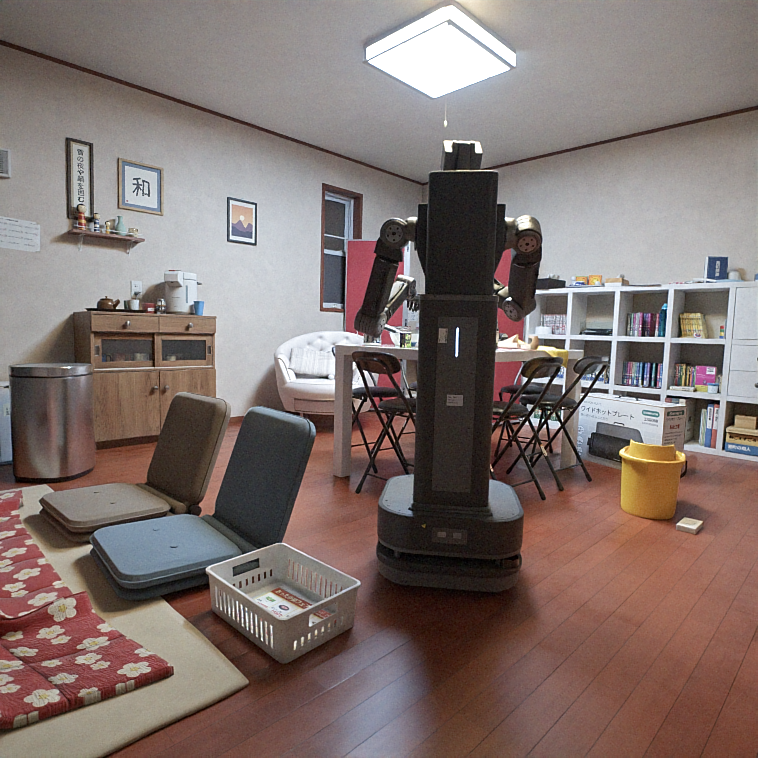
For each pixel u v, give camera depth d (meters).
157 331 3.264
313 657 1.194
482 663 1.189
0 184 2.925
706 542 1.933
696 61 2.902
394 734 0.968
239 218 4.023
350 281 4.800
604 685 1.119
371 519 2.095
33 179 3.038
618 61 2.942
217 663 1.143
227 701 1.041
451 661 1.194
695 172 3.704
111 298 3.413
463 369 1.452
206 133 3.777
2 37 2.828
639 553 1.823
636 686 1.117
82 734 0.924
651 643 1.279
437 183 1.432
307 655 1.201
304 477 2.666
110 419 3.106
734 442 3.353
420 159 4.762
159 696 1.032
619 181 4.087
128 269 3.474
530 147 4.366
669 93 3.303
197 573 1.474
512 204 4.777
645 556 1.798
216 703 1.034
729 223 3.572
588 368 2.466
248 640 1.252
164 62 3.096
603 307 4.216
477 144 1.632
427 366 1.467
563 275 4.461
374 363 2.232
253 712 1.013
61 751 0.884
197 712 1.008
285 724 0.985
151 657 1.126
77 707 0.991
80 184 3.214
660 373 3.810
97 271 3.337
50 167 3.095
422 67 2.901
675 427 2.798
